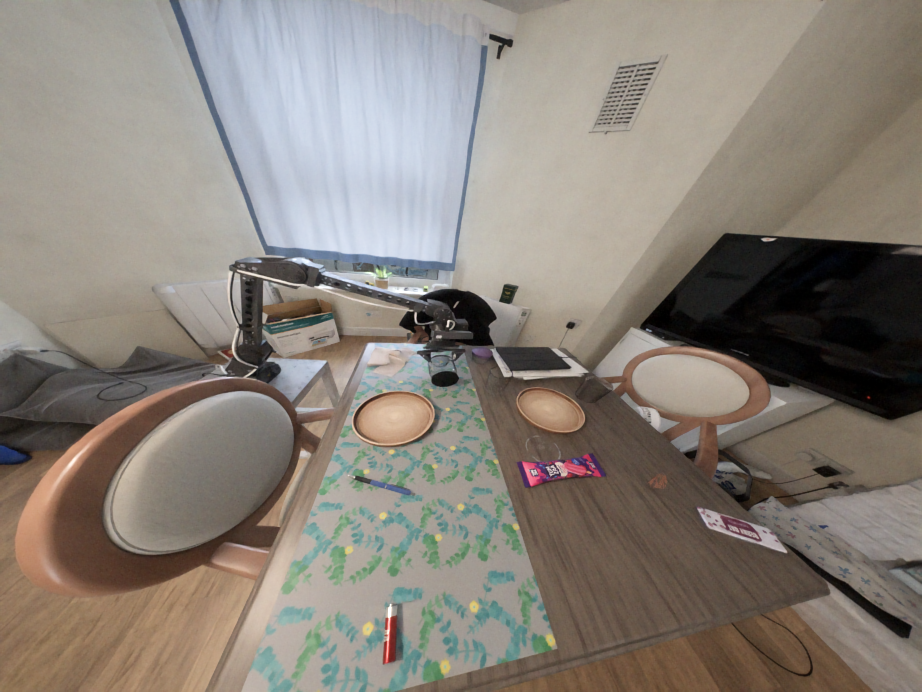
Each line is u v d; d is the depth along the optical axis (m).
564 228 1.395
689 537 0.420
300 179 1.290
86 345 1.216
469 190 1.526
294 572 0.318
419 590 0.318
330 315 1.863
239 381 0.510
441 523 0.392
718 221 1.193
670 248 1.265
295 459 0.609
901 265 0.721
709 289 1.110
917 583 0.787
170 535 0.331
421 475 0.461
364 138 1.217
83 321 1.179
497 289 1.860
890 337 0.756
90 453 0.289
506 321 1.867
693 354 0.898
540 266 1.587
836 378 0.854
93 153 0.977
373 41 1.003
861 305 0.789
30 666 0.553
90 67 0.885
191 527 0.355
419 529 0.380
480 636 0.288
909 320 0.725
